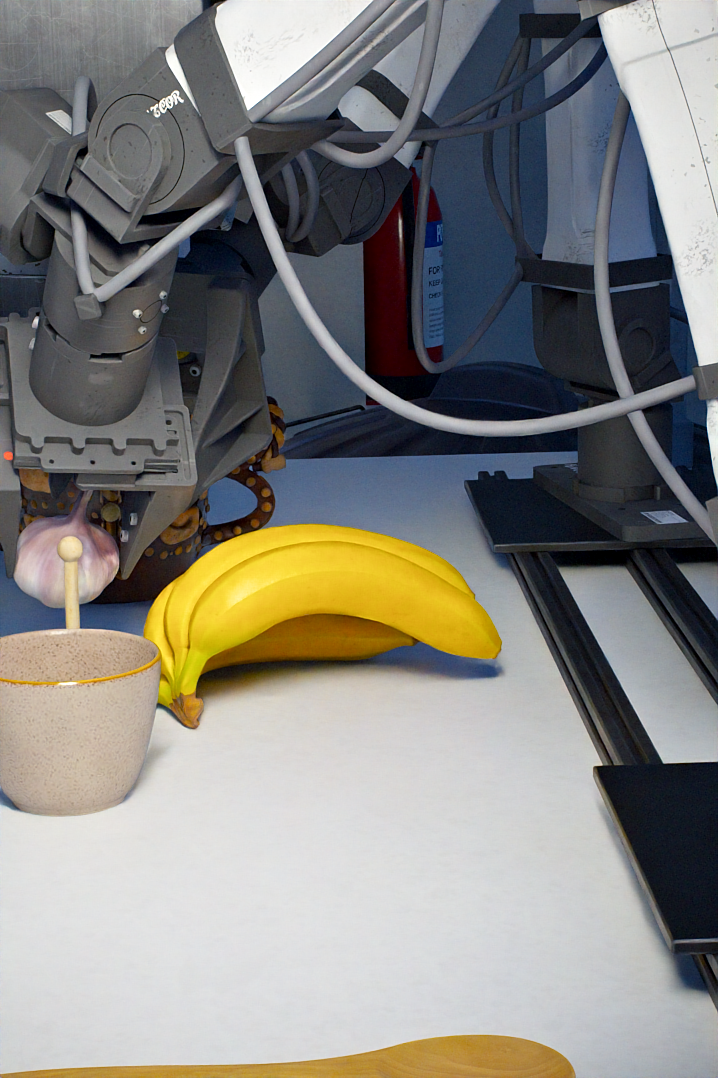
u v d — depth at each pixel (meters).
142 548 1.178
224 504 1.692
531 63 3.346
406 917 0.932
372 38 0.964
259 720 1.188
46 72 2.558
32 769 1.037
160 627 1.199
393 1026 0.834
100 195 1.020
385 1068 0.775
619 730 1.097
